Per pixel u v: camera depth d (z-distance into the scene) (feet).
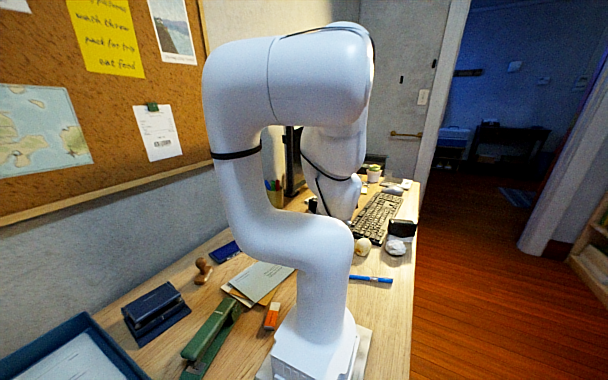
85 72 1.373
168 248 2.148
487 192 10.180
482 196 9.754
